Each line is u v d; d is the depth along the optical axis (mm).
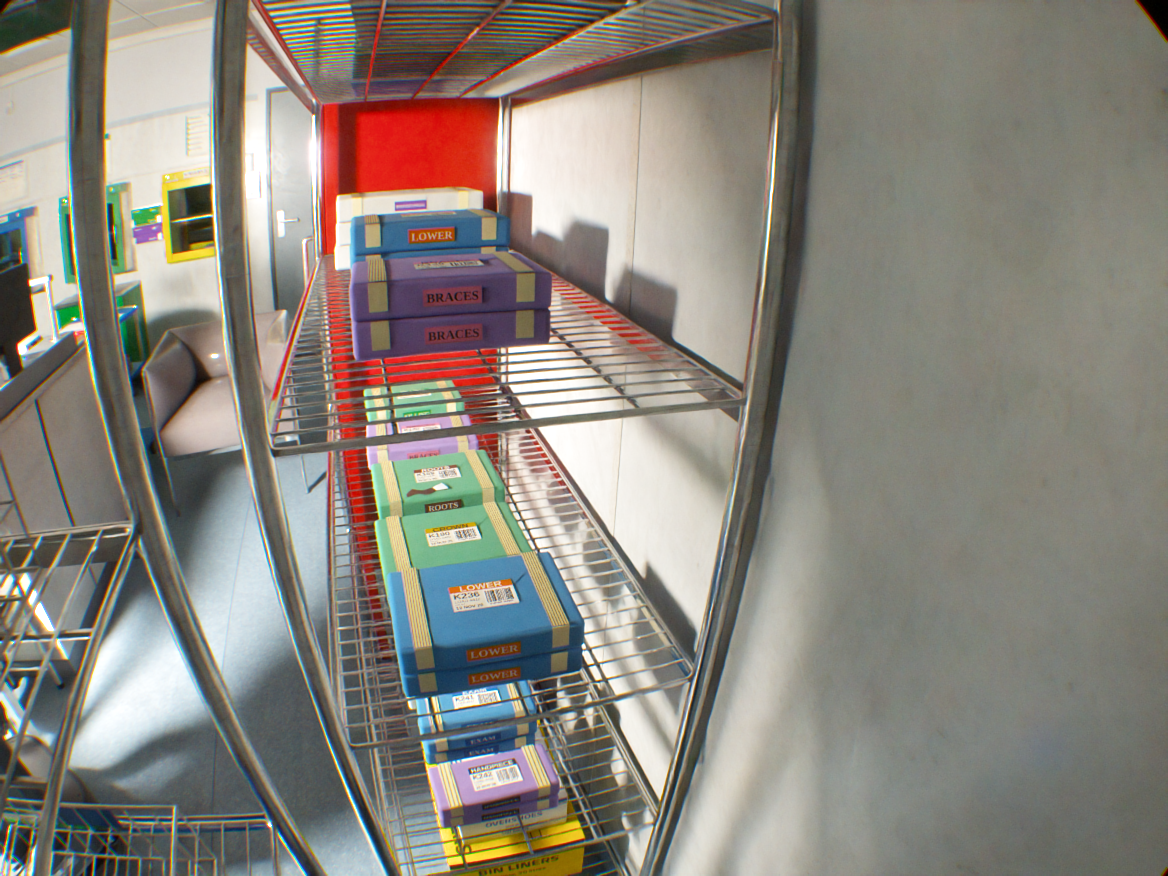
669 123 660
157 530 345
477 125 1316
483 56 737
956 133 312
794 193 485
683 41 564
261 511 440
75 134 226
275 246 4158
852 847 473
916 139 346
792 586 563
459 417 1269
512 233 1385
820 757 527
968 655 360
